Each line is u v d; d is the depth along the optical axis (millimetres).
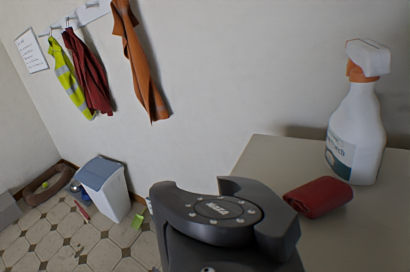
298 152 508
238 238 100
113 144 1501
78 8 1016
